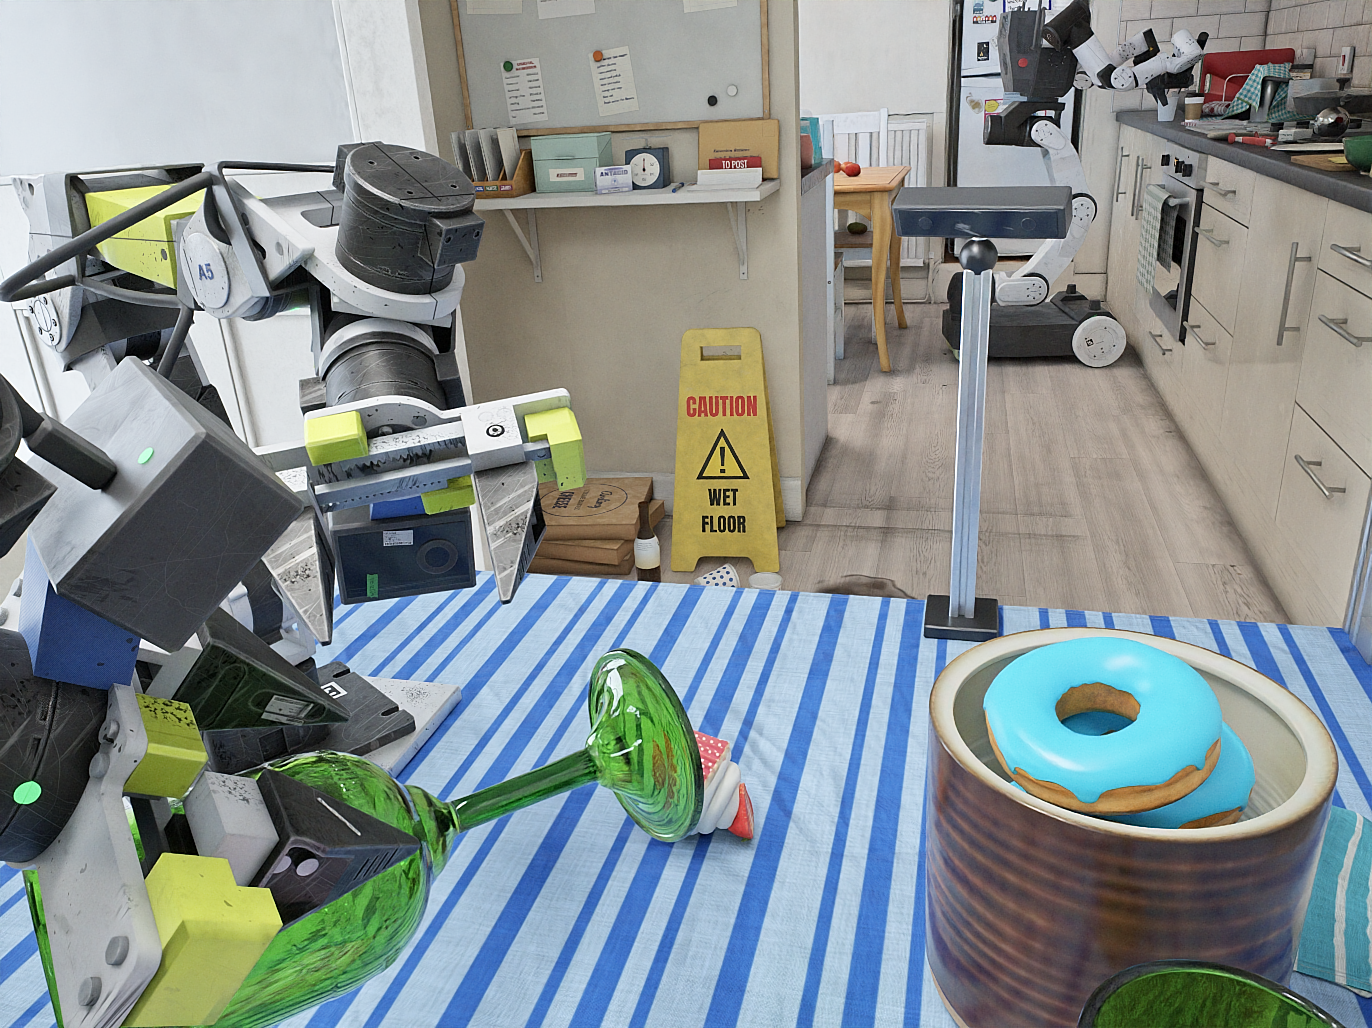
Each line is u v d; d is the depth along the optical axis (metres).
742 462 2.603
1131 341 4.516
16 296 0.515
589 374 2.929
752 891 0.613
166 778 0.254
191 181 0.470
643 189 2.544
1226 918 0.412
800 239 2.708
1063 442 3.423
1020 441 3.456
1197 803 0.438
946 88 5.189
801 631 0.897
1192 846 0.397
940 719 0.483
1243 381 2.695
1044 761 0.428
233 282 0.507
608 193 2.499
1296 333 2.288
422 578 0.519
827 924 0.586
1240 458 2.693
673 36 2.533
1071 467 3.208
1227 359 2.864
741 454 2.600
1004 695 0.461
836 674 0.830
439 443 0.451
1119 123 5.065
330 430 0.435
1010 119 4.105
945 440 3.507
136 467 0.234
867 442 3.533
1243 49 4.833
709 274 2.740
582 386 2.948
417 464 0.470
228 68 2.185
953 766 0.456
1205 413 3.090
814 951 0.568
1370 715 0.739
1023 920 0.441
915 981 0.546
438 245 0.455
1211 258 3.096
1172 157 3.612
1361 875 0.578
